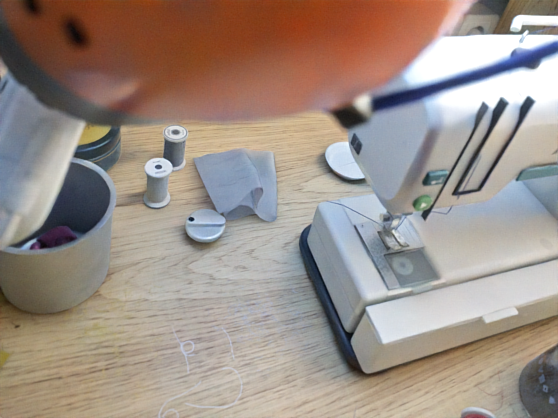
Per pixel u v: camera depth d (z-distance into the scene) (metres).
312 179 0.640
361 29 0.085
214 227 0.522
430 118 0.317
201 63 0.094
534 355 0.504
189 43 0.091
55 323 0.426
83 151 0.527
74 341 0.418
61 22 0.116
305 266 0.530
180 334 0.442
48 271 0.388
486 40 0.388
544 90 0.346
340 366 0.451
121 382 0.401
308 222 0.580
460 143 0.328
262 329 0.463
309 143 0.697
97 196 0.460
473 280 0.467
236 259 0.518
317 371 0.442
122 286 0.467
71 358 0.407
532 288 0.474
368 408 0.426
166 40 0.094
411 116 0.334
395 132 0.353
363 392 0.436
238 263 0.515
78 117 0.198
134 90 0.121
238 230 0.549
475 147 0.337
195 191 0.580
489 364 0.485
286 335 0.463
